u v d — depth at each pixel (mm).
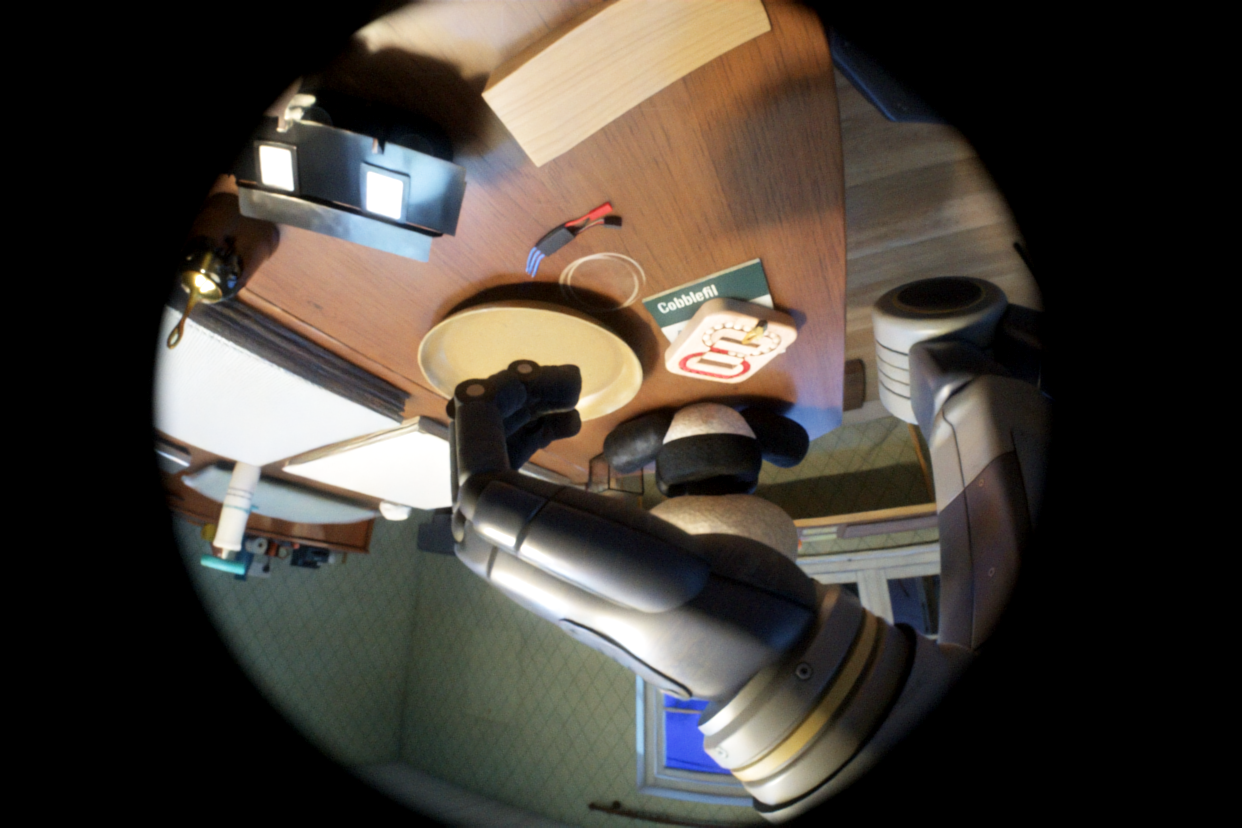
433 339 389
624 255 312
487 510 98
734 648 85
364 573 2857
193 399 443
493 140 227
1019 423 148
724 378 444
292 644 2257
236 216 240
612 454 572
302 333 400
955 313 220
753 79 192
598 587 94
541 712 2321
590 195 263
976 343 216
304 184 183
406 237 219
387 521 3137
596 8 157
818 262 313
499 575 108
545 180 253
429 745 2569
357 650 2645
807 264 315
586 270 327
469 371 462
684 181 253
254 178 174
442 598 3064
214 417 495
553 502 99
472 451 111
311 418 491
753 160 237
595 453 742
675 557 92
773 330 362
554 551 95
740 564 93
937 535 1752
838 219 273
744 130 219
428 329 399
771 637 84
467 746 2438
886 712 71
